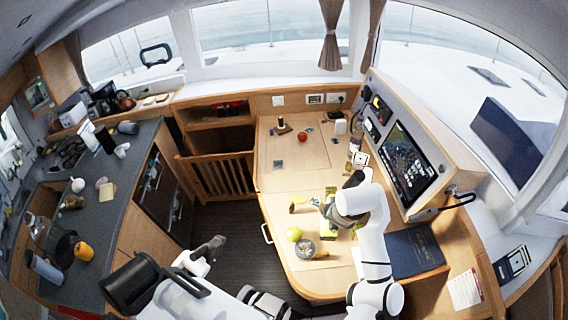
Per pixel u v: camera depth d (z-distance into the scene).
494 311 0.358
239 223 1.816
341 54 2.009
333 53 1.410
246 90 1.436
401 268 0.723
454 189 0.641
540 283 0.404
